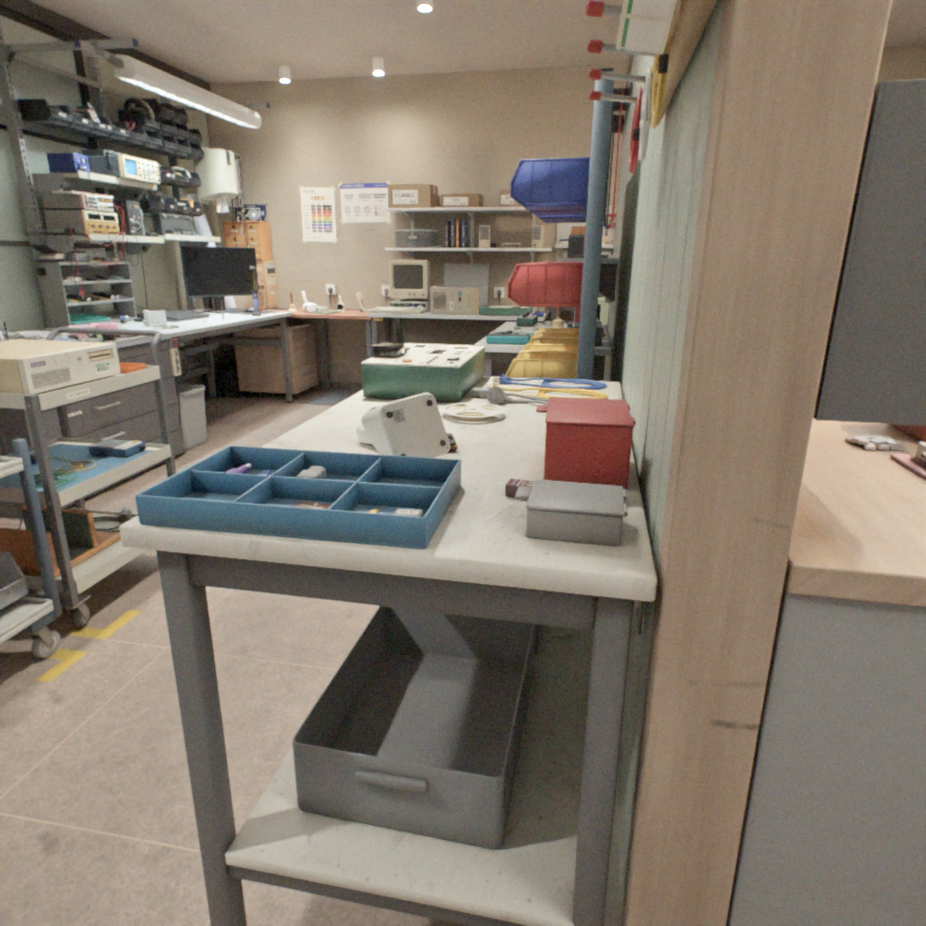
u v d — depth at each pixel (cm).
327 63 458.9
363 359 558.9
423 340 543.1
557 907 78.1
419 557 64.3
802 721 61.2
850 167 46.8
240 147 526.0
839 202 47.6
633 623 88.3
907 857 63.2
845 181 47.2
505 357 260.9
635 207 152.7
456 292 459.5
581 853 72.8
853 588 55.9
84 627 203.3
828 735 61.0
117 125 397.9
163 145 430.0
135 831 131.9
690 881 68.7
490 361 262.1
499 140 485.3
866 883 65.0
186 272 459.0
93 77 397.2
